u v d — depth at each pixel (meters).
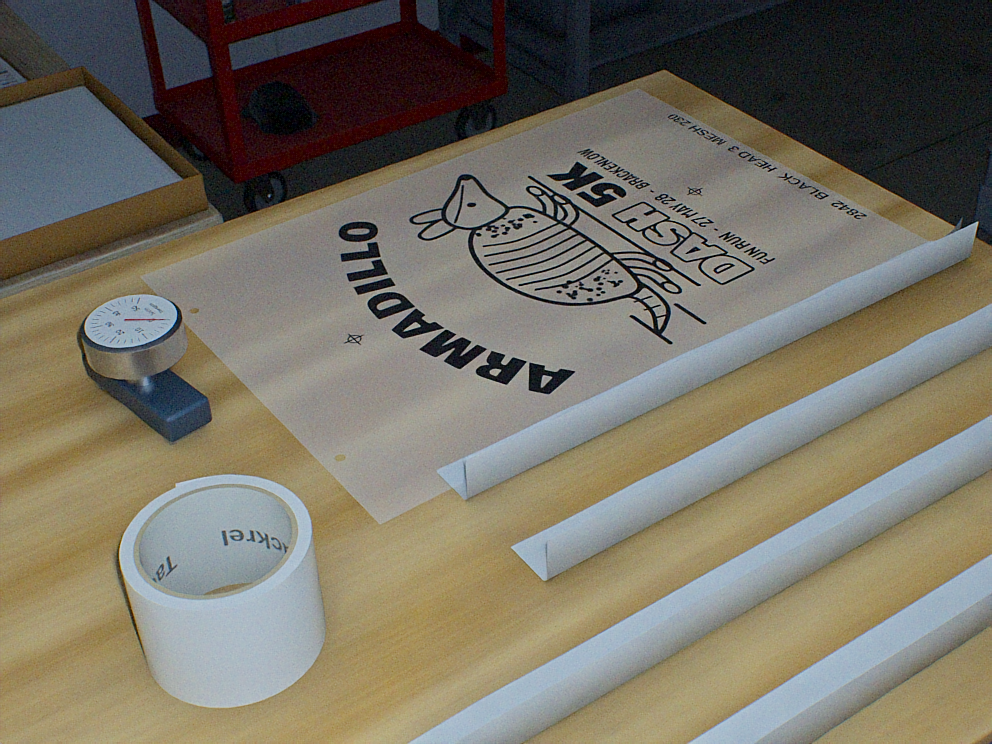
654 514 0.781
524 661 0.714
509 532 0.789
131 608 0.751
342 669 0.713
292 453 0.849
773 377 0.895
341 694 0.700
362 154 3.670
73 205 1.671
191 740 0.680
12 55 2.090
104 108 1.873
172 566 0.729
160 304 0.861
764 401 0.876
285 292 0.988
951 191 3.432
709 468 0.789
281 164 3.299
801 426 0.824
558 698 0.667
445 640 0.726
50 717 0.694
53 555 0.785
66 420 0.880
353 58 3.772
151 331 0.838
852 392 0.837
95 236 1.644
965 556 0.764
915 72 3.957
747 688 0.696
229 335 0.948
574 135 1.162
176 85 3.686
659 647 0.698
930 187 3.451
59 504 0.818
